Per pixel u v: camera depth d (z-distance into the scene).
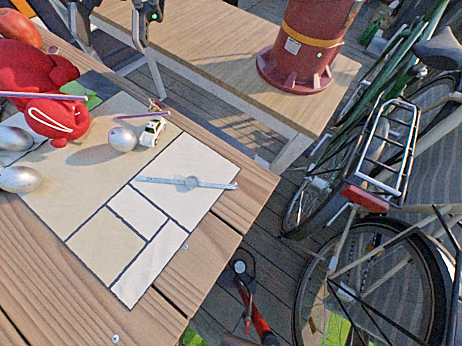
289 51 0.317
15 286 0.190
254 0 2.277
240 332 0.811
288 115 0.330
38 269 0.198
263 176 0.271
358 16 2.342
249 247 0.973
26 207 0.225
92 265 0.203
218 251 0.221
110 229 0.221
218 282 0.878
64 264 0.202
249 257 0.951
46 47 0.364
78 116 0.232
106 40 1.280
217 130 0.987
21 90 0.205
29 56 0.208
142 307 0.191
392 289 0.570
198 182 0.250
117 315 0.187
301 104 0.345
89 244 0.212
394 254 0.627
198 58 0.383
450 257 0.367
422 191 0.691
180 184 0.254
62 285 0.194
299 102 0.347
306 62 0.320
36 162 0.252
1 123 0.275
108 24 0.448
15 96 0.198
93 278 0.199
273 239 1.000
